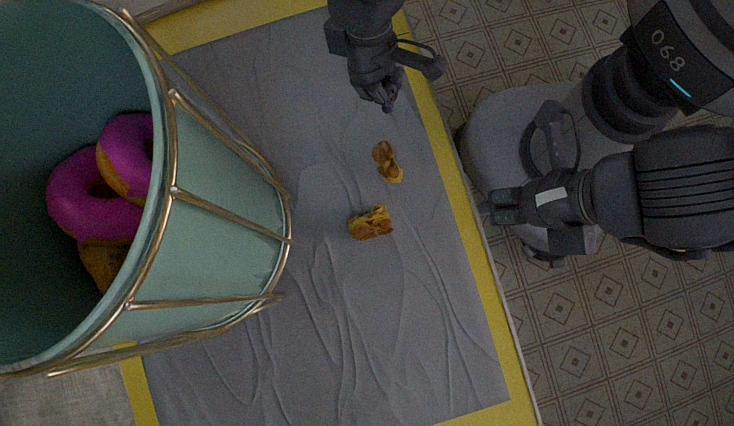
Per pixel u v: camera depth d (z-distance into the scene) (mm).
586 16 1388
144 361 538
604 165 277
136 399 531
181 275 269
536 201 315
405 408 518
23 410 532
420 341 530
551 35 1382
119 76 341
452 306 534
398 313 535
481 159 1069
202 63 590
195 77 588
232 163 337
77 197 365
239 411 525
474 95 1362
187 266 271
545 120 320
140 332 282
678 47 418
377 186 558
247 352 535
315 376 528
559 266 1168
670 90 572
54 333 310
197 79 587
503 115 1080
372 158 563
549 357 1244
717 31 384
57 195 359
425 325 532
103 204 373
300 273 545
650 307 1250
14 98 307
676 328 1237
